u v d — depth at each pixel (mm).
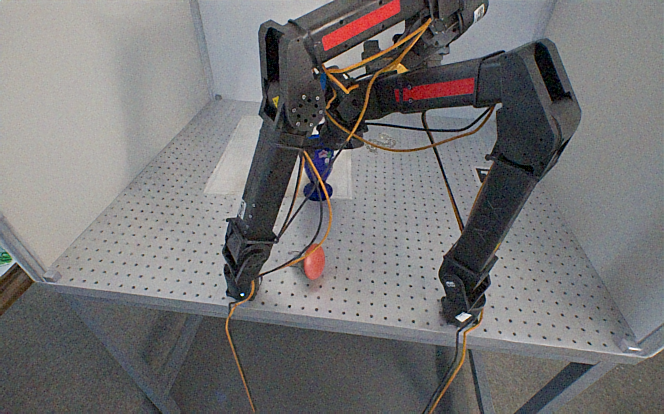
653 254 567
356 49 1113
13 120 565
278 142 460
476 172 959
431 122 1190
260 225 532
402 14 448
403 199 856
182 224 763
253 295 615
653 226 573
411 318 600
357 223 784
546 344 571
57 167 656
